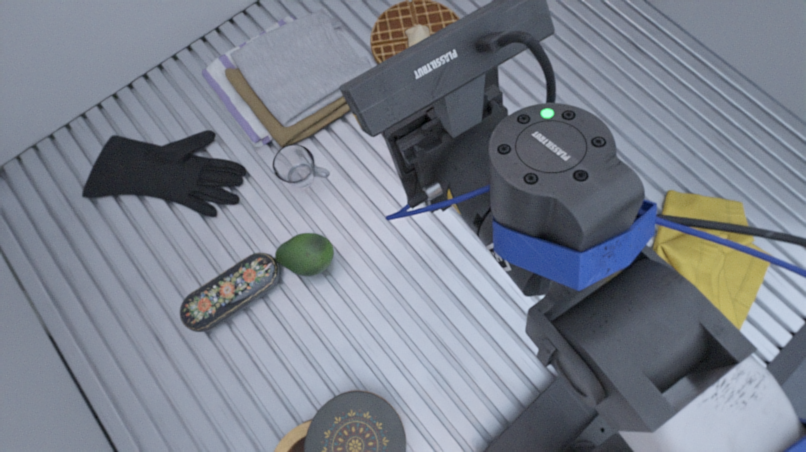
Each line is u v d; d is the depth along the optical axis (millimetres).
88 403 1275
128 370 631
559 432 566
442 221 694
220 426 607
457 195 294
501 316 648
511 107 755
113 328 650
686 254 645
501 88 774
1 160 728
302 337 642
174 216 703
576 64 780
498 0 244
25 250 699
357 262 675
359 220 709
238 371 640
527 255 219
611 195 184
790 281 663
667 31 800
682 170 715
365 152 733
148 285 675
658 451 199
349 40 803
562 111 212
